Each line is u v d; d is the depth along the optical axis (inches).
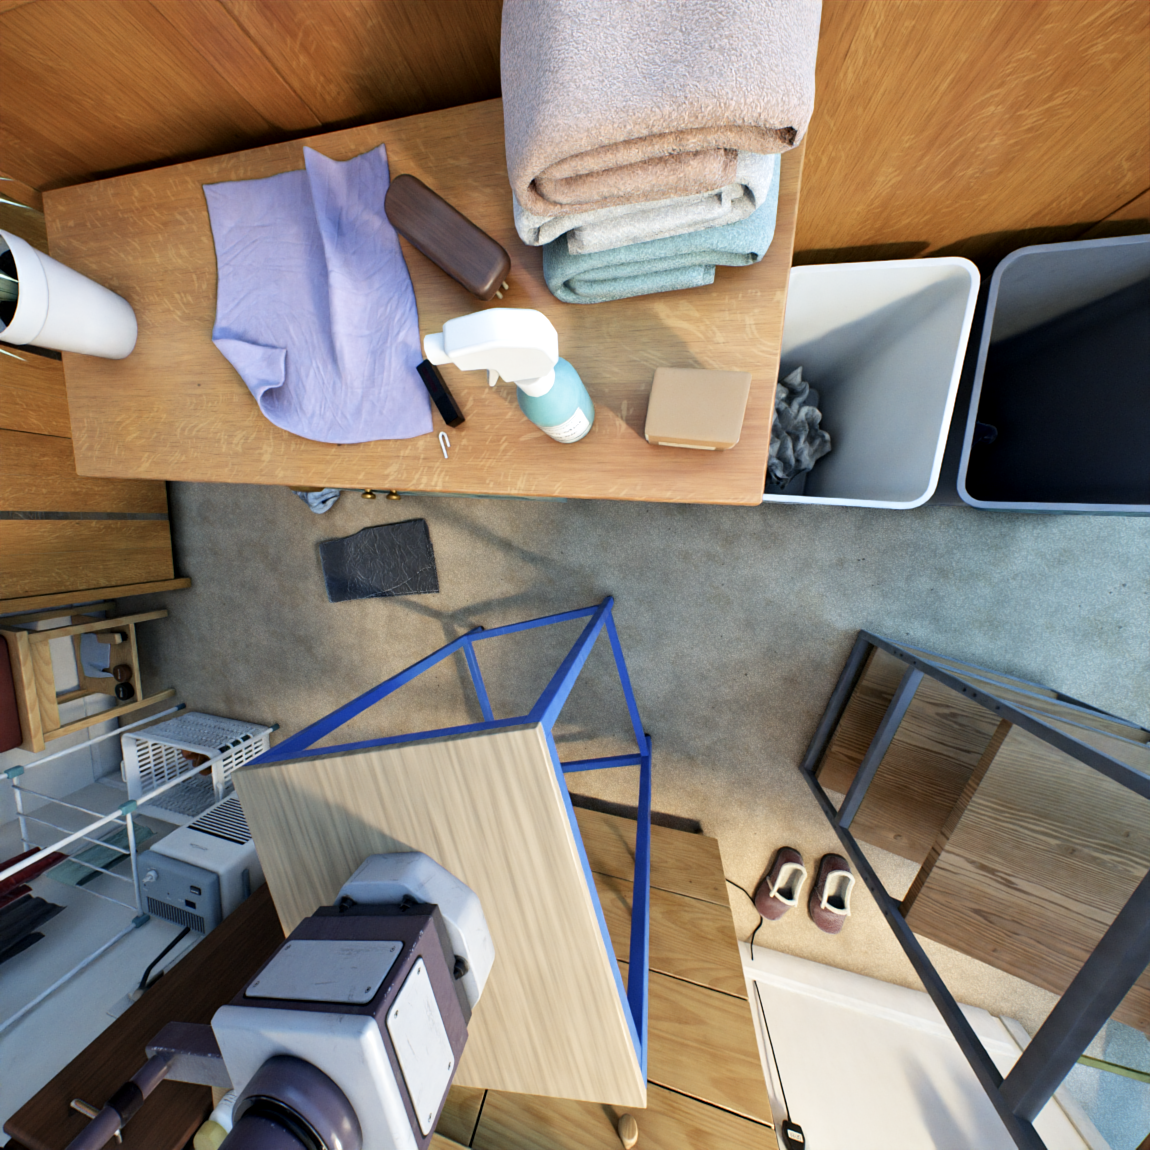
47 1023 40.75
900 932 27.94
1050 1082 18.66
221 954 41.16
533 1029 20.13
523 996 20.01
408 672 38.28
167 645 70.92
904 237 24.23
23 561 49.49
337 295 18.15
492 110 16.52
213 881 45.40
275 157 19.17
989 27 14.07
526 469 18.14
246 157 19.54
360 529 57.98
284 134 19.51
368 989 14.70
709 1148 24.05
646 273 15.05
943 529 40.89
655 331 16.10
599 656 51.63
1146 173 19.23
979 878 27.47
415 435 19.16
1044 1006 44.30
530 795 18.42
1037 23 13.89
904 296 26.03
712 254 14.10
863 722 42.74
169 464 23.33
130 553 59.57
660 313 15.97
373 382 19.38
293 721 65.96
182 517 66.11
